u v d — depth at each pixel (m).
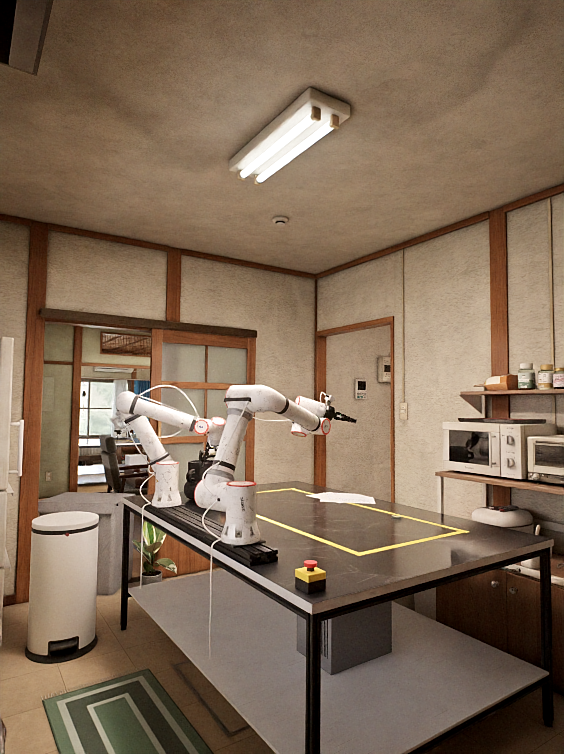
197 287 4.073
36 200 3.072
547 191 2.843
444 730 1.679
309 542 2.008
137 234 3.666
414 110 2.104
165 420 2.527
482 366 3.190
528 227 2.963
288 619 2.537
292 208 3.158
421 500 3.569
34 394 3.362
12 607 3.202
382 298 3.985
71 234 3.552
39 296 3.405
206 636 2.341
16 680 2.357
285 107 2.092
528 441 2.479
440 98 2.021
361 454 4.979
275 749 1.575
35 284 3.394
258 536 1.850
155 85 1.956
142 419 2.621
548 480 2.390
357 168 2.620
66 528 2.609
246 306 4.320
